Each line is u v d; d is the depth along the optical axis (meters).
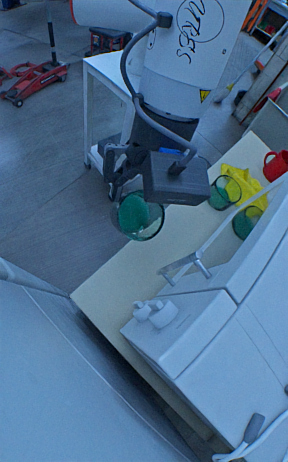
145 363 0.440
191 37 0.099
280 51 0.812
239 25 0.082
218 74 0.125
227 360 0.186
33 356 0.139
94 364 0.301
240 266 0.207
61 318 0.383
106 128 1.600
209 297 0.215
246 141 0.550
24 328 0.169
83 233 1.433
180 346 0.193
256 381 0.180
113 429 0.142
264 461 0.157
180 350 0.192
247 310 0.195
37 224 1.450
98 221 1.447
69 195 1.486
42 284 0.536
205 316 0.197
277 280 0.200
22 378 0.102
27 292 0.298
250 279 0.203
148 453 0.149
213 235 0.456
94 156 1.298
